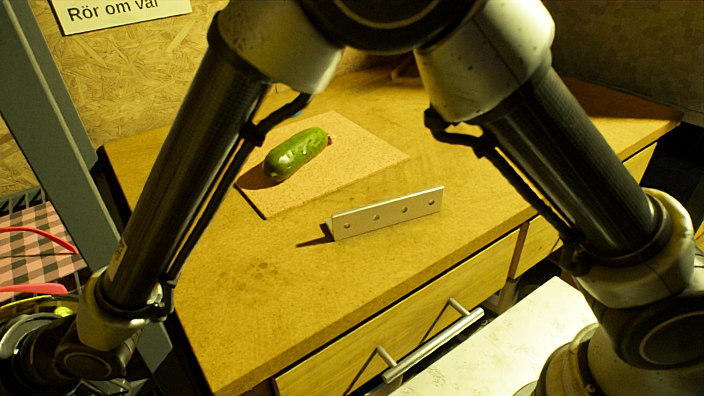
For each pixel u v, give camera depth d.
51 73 0.652
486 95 0.155
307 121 0.800
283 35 0.145
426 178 0.633
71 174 0.293
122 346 0.280
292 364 0.444
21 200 0.723
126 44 0.722
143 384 0.429
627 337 0.232
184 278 0.486
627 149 0.692
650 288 0.212
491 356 0.553
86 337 0.258
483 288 0.631
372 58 1.045
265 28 0.146
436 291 0.545
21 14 0.597
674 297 0.216
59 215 0.302
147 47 0.744
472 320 0.550
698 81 0.847
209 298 0.460
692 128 2.265
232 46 0.152
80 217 0.311
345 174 0.643
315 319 0.431
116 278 0.238
